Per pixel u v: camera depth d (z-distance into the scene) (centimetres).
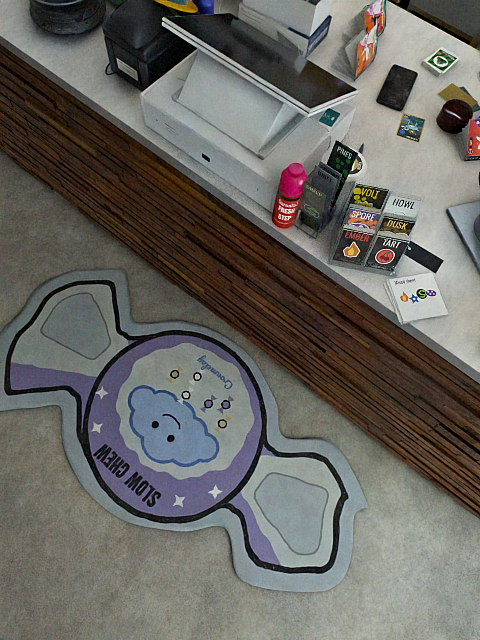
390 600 161.3
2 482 168.6
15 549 160.8
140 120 119.8
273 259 124.3
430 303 103.5
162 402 181.6
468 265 108.8
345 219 100.0
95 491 168.1
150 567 161.0
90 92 122.4
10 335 188.4
